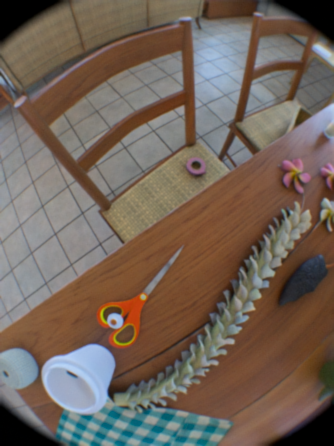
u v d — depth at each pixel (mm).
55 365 196
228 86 1346
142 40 307
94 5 868
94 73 319
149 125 1266
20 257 1096
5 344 303
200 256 340
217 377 292
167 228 352
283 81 1383
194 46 1488
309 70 1456
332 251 334
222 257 339
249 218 352
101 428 262
